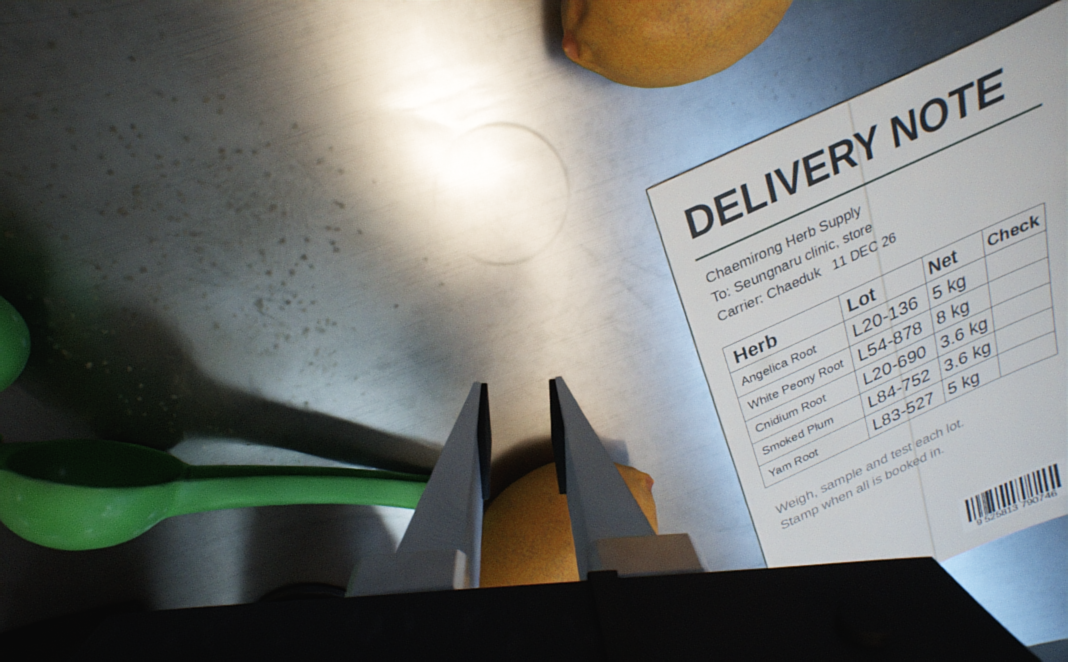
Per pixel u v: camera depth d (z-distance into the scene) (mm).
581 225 301
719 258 317
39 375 277
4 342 237
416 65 267
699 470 356
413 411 314
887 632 79
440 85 271
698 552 107
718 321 328
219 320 284
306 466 300
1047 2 310
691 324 326
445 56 268
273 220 275
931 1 299
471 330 307
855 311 341
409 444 319
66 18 241
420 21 262
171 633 86
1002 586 428
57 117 250
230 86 257
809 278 330
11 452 253
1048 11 309
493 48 270
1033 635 445
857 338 347
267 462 308
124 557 310
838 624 82
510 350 313
